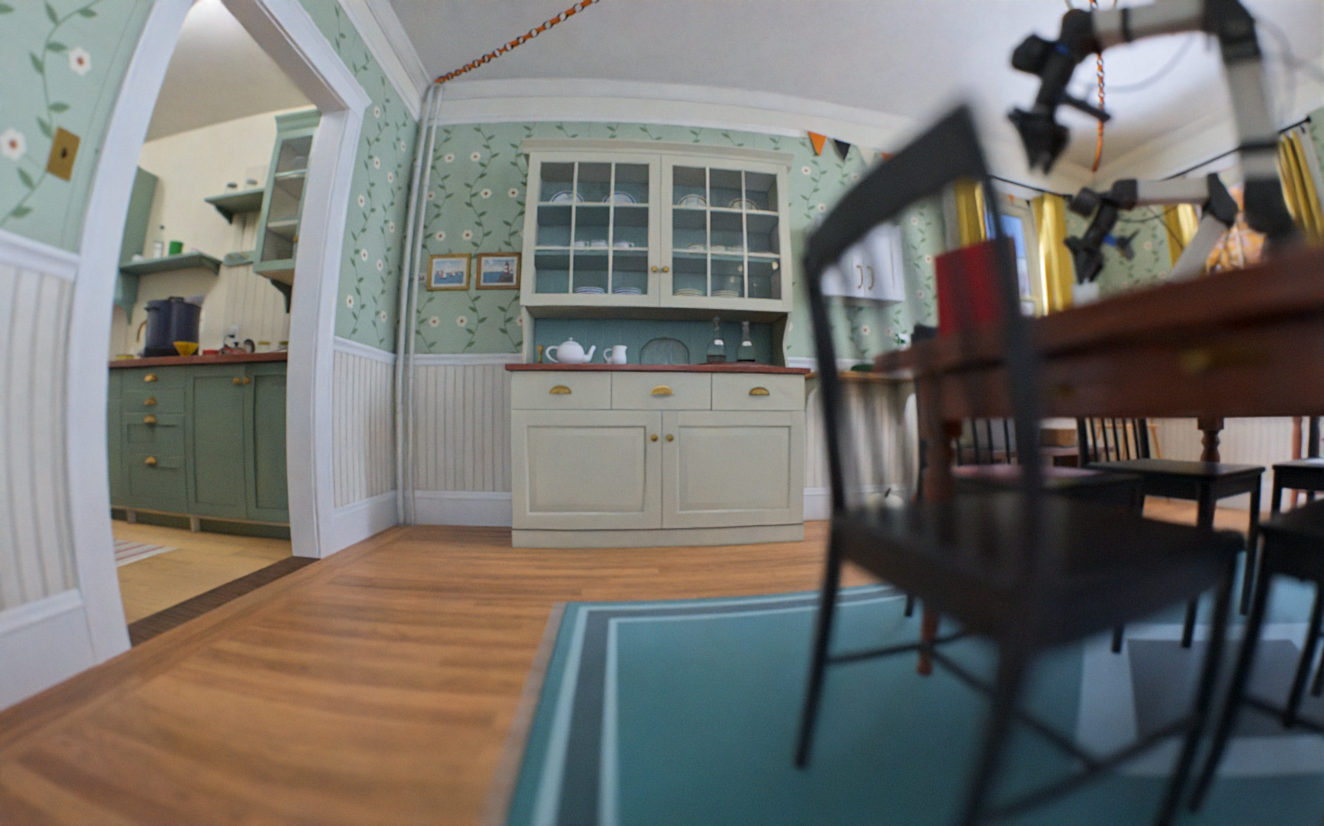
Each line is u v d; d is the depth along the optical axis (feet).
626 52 7.643
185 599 3.512
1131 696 2.238
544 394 6.879
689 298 7.633
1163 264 8.367
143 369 5.652
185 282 7.488
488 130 8.337
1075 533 1.510
